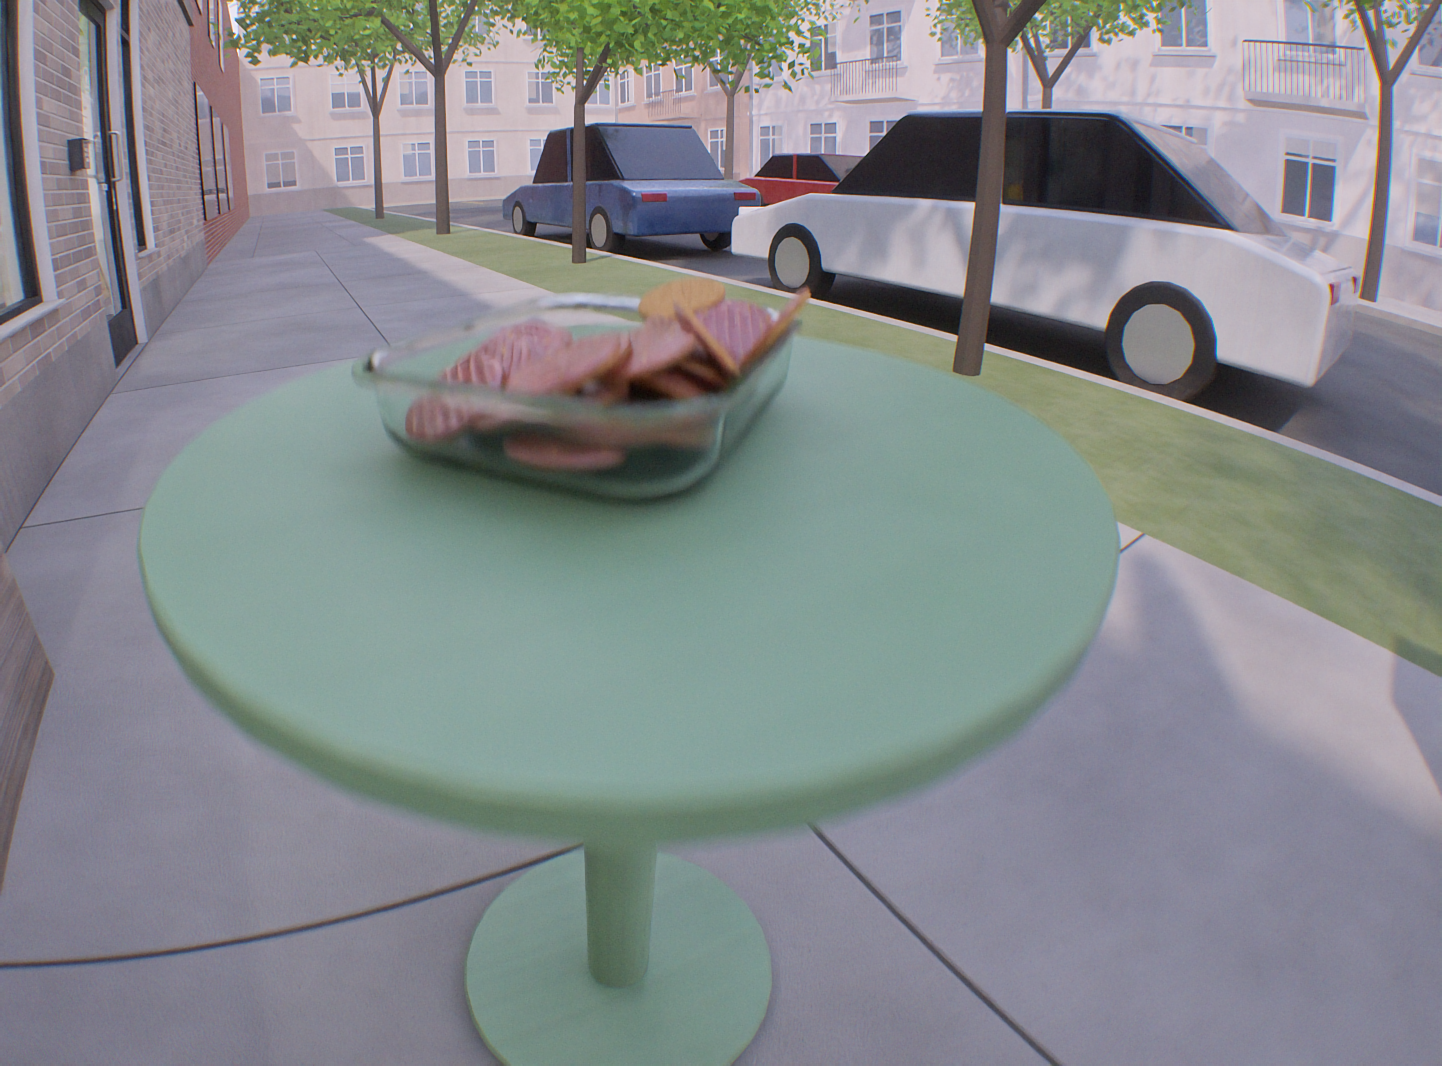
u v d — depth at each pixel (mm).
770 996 624
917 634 231
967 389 500
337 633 244
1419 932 321
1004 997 553
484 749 191
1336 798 610
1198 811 717
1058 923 629
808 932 704
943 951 639
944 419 440
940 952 638
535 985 644
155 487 364
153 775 936
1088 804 803
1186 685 984
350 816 907
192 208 7257
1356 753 668
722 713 202
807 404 478
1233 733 837
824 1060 532
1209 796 735
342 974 656
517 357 406
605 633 245
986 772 913
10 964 545
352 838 867
